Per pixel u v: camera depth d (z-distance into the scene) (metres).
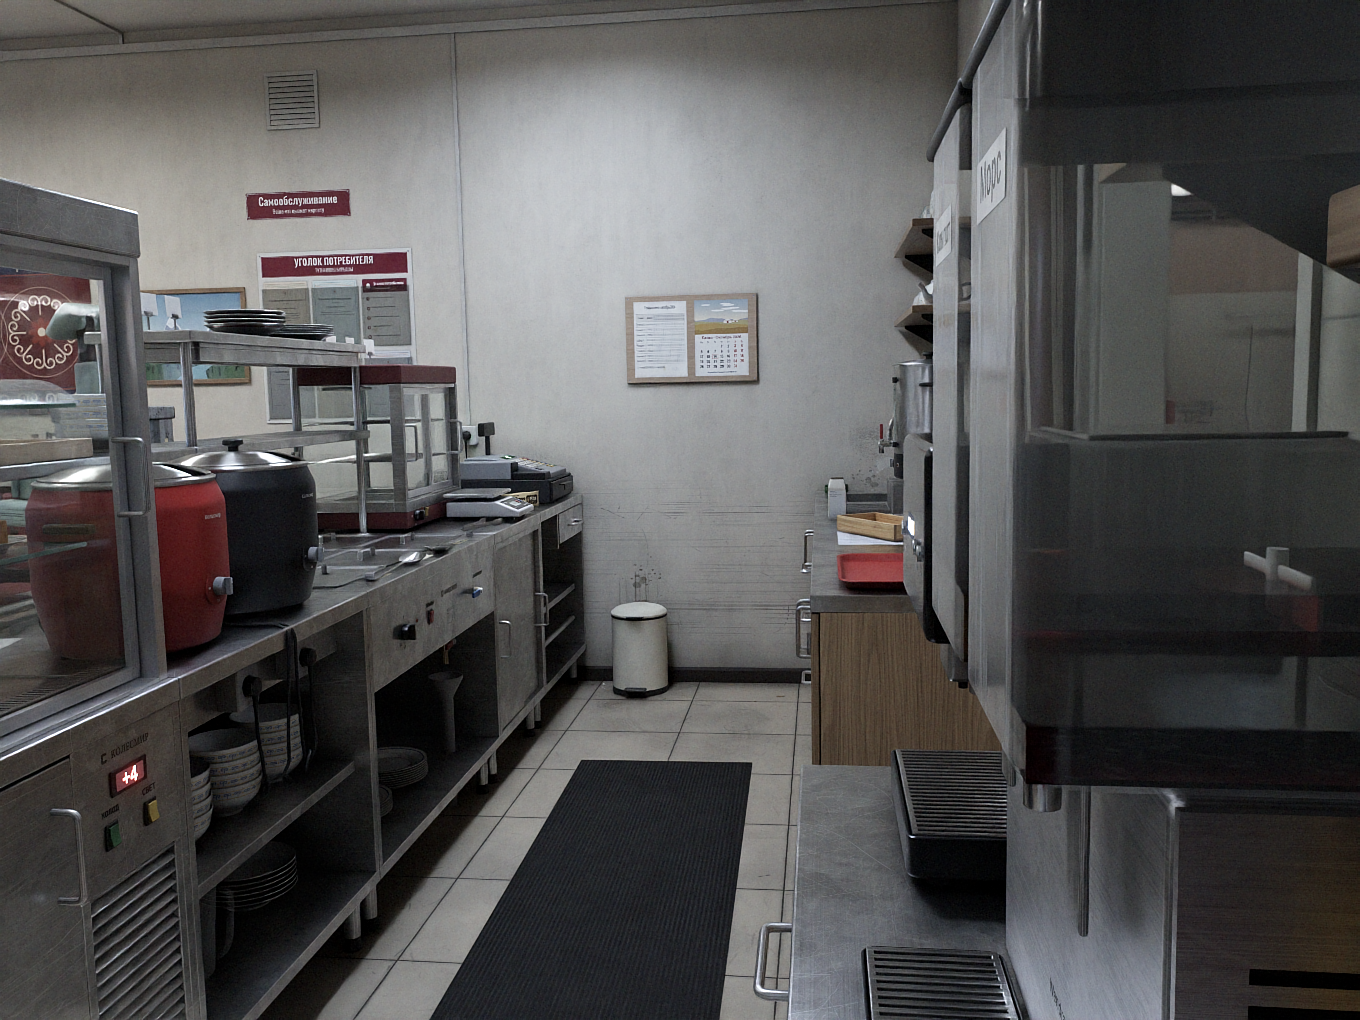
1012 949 0.858
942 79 4.730
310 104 5.081
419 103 5.022
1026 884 0.796
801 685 5.049
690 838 3.354
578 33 4.901
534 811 3.608
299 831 2.765
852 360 4.903
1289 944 0.456
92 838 1.686
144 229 5.251
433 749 3.684
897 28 4.731
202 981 1.980
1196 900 0.459
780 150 4.846
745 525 5.042
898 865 1.105
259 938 2.429
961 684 1.145
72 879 1.637
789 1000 0.868
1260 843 0.453
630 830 3.424
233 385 5.279
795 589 5.045
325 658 2.706
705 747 4.211
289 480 2.417
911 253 4.640
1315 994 0.457
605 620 5.173
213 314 3.138
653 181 4.929
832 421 4.943
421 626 3.068
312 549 2.473
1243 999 0.461
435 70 4.997
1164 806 0.474
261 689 2.201
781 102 4.823
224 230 5.202
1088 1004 0.611
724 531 5.057
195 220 5.214
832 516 3.913
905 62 4.742
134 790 1.788
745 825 3.457
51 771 1.594
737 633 5.101
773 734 4.350
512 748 4.247
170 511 1.998
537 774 3.954
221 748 2.458
